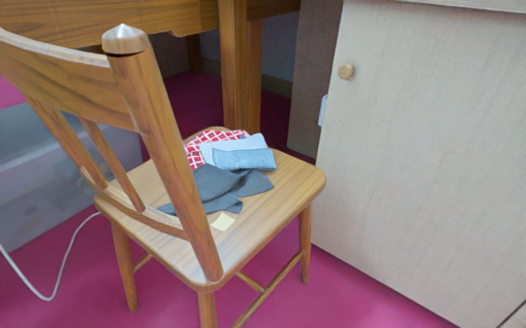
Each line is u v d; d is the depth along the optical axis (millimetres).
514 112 502
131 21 700
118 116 249
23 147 1557
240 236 543
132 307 852
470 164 581
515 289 641
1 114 1852
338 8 1128
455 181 613
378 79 613
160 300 899
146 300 897
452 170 607
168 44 2353
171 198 311
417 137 619
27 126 1739
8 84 2252
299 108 1452
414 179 666
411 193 686
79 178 1361
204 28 885
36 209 1188
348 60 633
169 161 267
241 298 911
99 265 992
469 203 616
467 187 604
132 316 857
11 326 826
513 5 422
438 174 628
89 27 632
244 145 764
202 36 2454
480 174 578
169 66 2438
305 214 756
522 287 630
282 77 2157
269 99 2151
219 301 901
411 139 629
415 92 581
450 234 674
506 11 430
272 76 2207
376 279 976
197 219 342
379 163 701
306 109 1430
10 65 295
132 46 193
